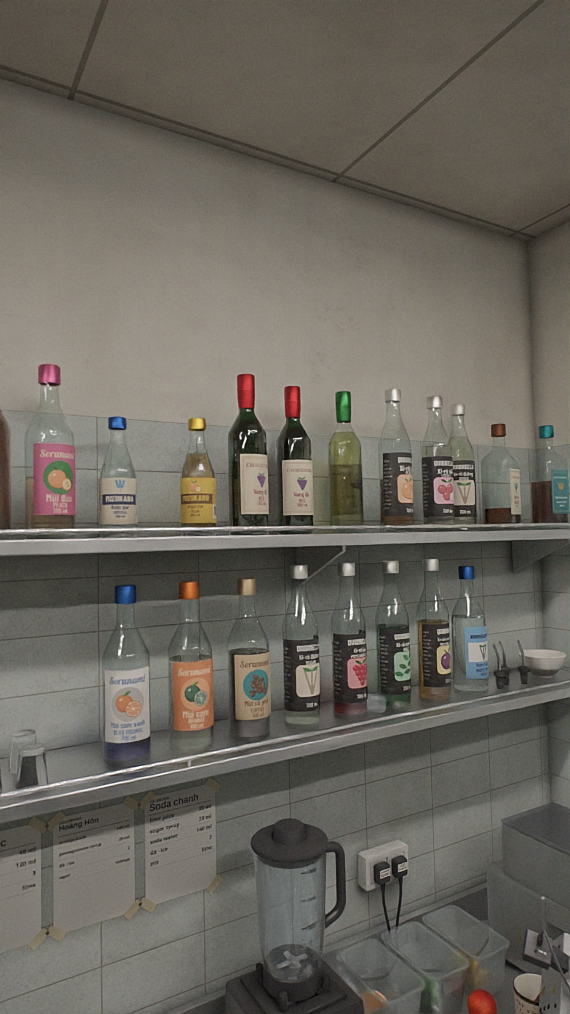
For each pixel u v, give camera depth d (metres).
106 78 1.157
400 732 1.244
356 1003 1.093
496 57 1.127
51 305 1.173
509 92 1.217
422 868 1.533
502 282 1.784
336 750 1.429
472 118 1.291
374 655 1.496
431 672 1.388
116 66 1.128
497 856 1.658
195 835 1.255
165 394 1.274
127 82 1.168
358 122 1.296
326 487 1.454
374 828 1.469
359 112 1.265
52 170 1.187
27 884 1.101
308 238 1.466
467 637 1.441
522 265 1.830
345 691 1.272
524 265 1.835
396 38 1.079
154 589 1.241
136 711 1.046
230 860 1.289
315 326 1.462
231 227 1.368
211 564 1.303
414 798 1.532
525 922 1.387
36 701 1.124
